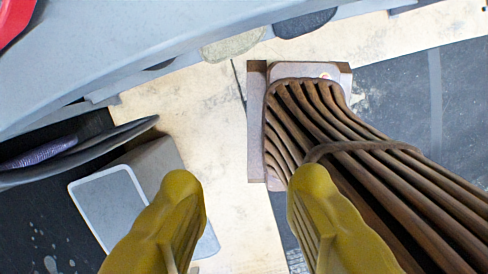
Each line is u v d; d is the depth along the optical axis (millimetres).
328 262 63
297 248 1246
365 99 988
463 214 167
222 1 91
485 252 118
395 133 1036
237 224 1198
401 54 926
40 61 97
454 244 144
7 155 466
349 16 709
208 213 1178
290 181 92
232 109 1012
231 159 1084
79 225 666
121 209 835
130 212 882
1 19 65
